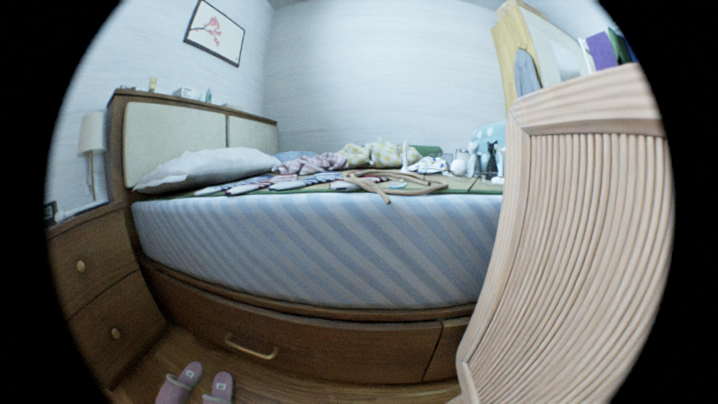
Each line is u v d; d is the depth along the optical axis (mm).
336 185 296
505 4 782
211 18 620
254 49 1286
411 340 291
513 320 144
